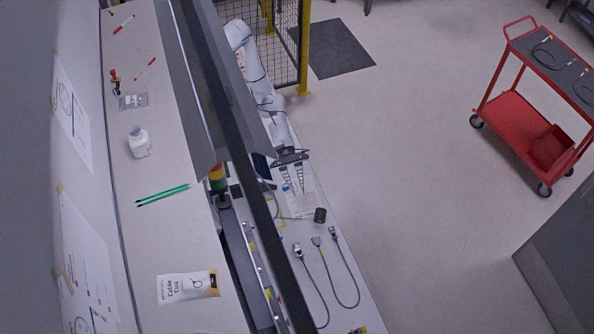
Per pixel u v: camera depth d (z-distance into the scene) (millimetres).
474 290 2419
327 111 3216
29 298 495
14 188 556
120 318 901
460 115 3225
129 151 1357
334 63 3517
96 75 1456
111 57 1627
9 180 544
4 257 462
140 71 1575
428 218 2708
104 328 762
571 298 2033
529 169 2939
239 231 1410
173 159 1341
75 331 612
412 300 2393
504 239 2614
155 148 1365
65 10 1136
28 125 677
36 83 766
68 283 659
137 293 1086
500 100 3063
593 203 1754
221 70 751
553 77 2302
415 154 3000
